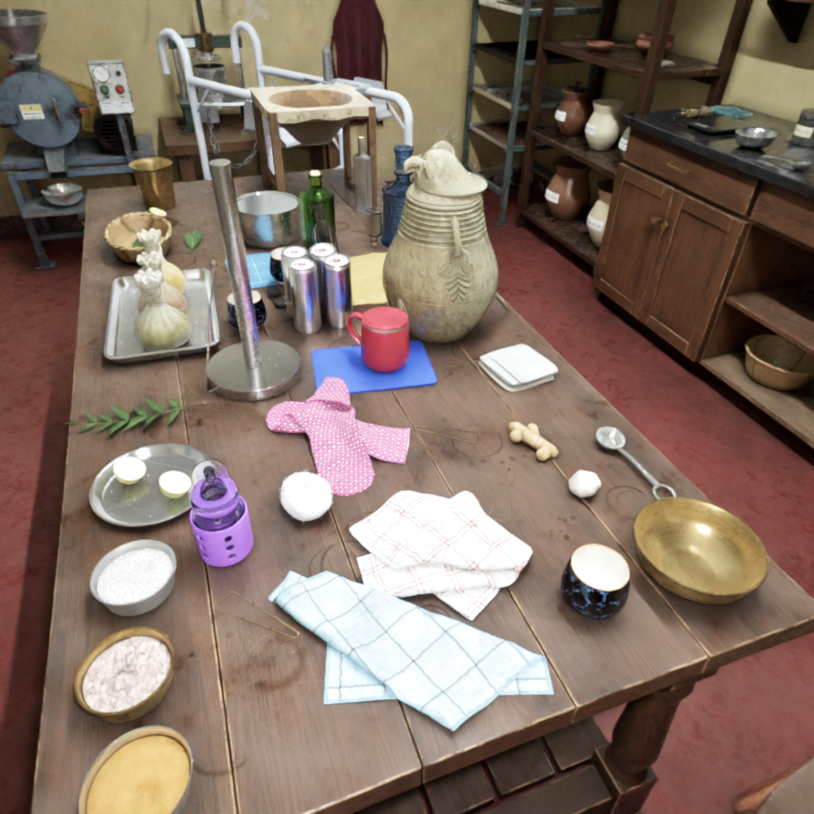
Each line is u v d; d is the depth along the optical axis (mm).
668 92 3097
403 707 690
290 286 1249
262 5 3365
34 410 2363
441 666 716
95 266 1532
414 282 1174
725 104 2764
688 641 760
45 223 3546
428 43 3756
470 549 819
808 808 946
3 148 3337
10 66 3159
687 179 2400
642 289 2748
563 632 765
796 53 2476
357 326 1333
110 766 617
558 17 3783
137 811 588
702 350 2522
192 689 702
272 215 1582
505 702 696
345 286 1262
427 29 3711
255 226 1597
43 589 1745
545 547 867
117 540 866
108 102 2969
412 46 3734
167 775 609
